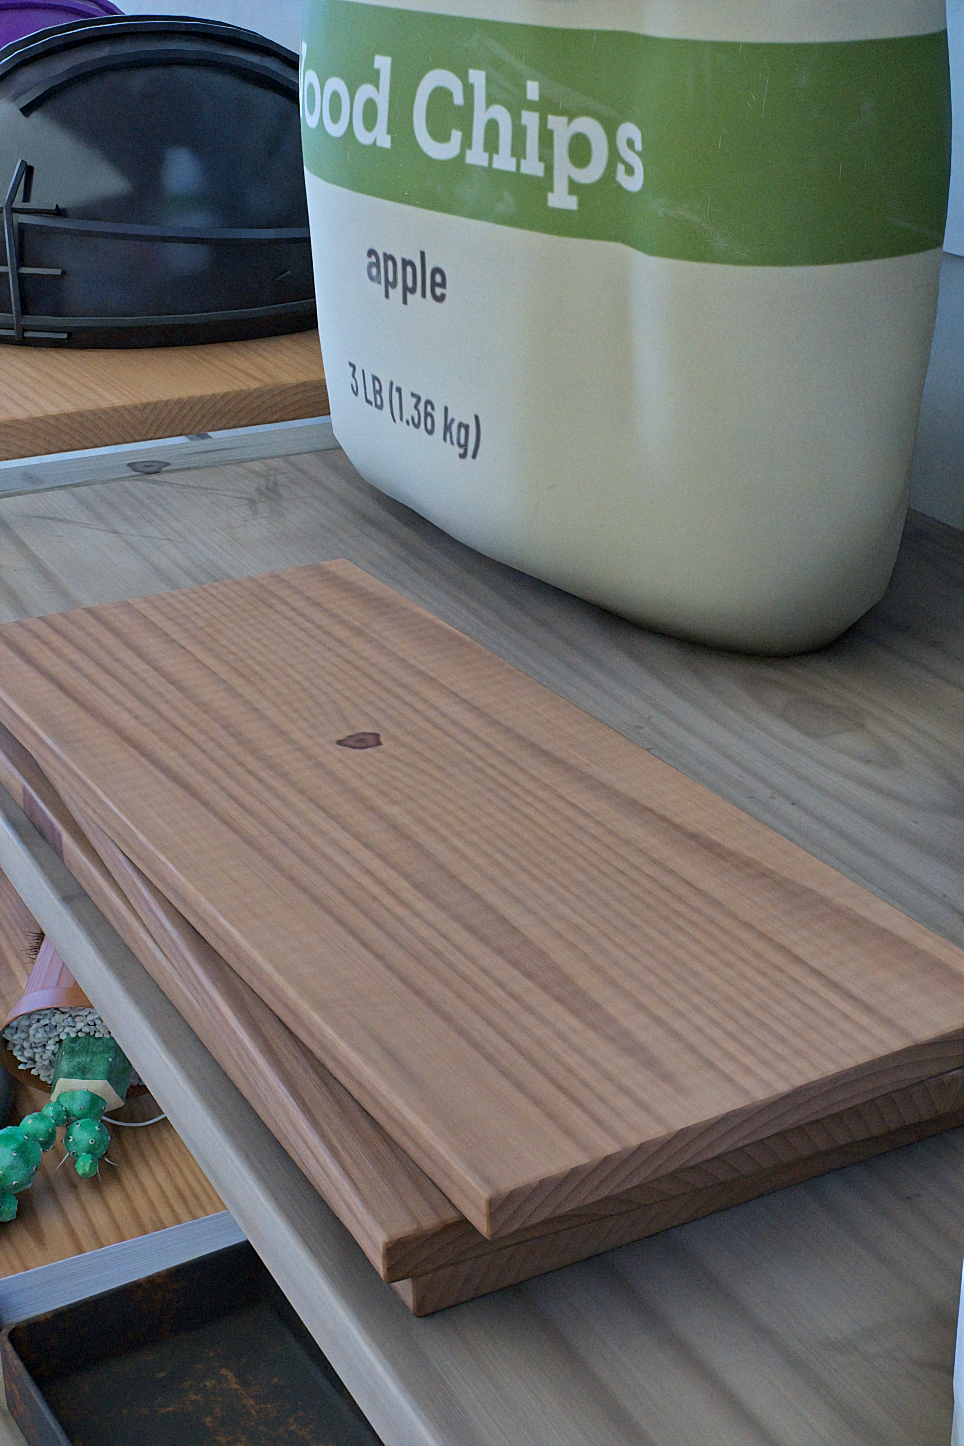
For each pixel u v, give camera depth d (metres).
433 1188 0.375
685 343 0.602
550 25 0.607
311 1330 0.394
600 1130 0.374
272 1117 0.421
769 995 0.415
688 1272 0.385
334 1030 0.404
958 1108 0.412
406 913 0.445
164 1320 0.925
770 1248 0.391
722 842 0.475
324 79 0.698
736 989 0.417
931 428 0.815
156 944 0.474
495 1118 0.377
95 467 0.836
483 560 0.736
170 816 0.487
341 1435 0.877
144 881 0.480
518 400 0.653
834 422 0.604
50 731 0.531
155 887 0.477
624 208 0.611
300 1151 0.398
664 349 0.607
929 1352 0.365
